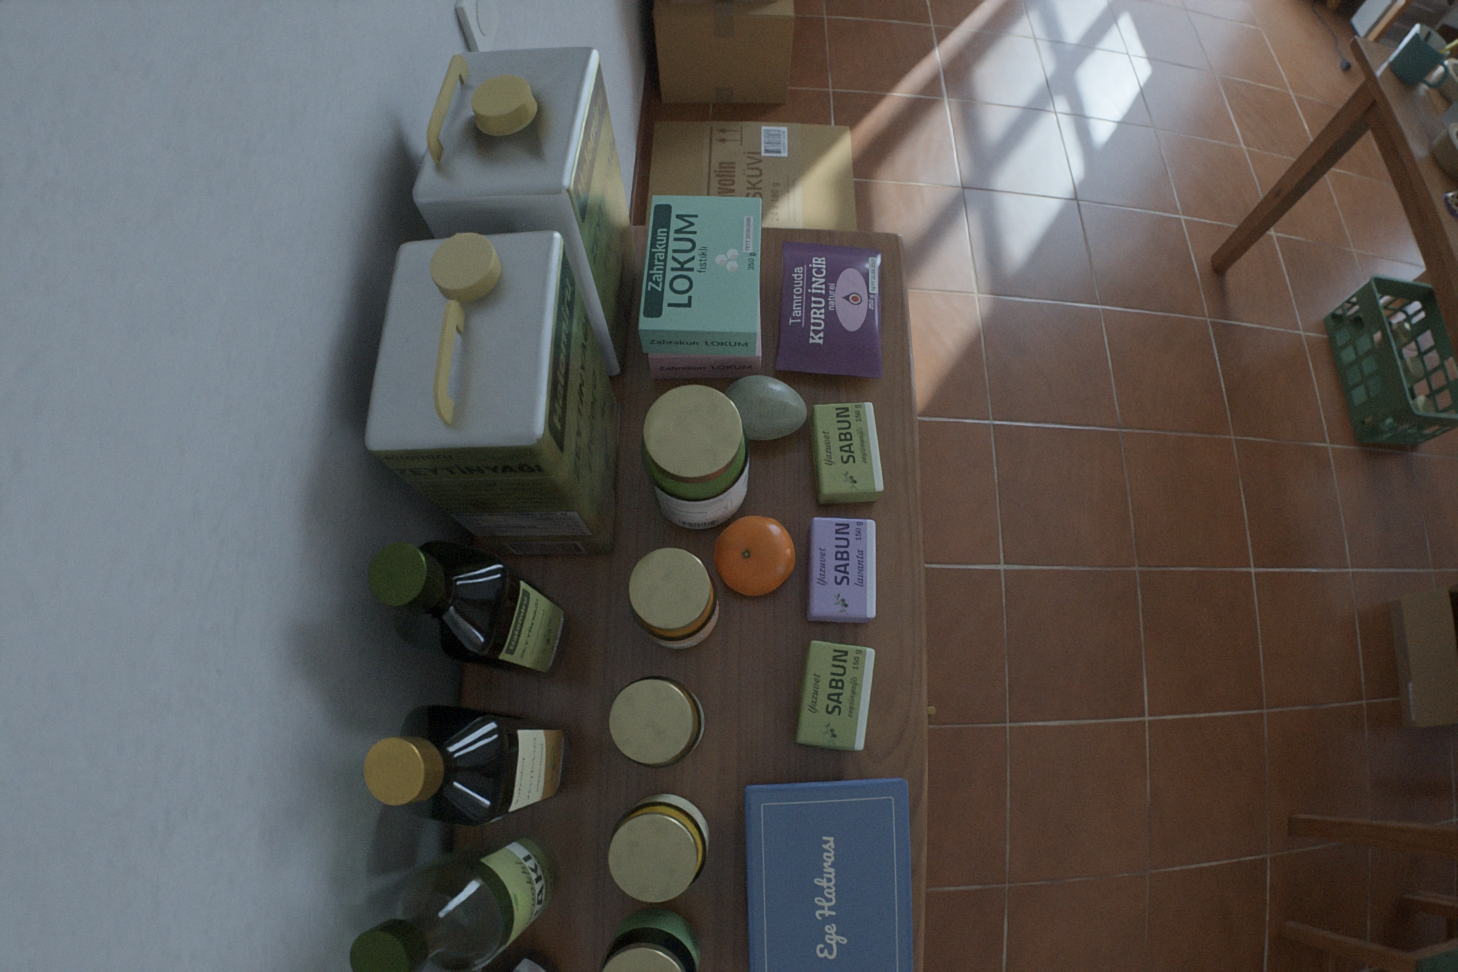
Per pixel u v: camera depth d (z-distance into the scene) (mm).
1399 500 1577
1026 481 1594
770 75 1771
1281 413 1638
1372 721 1436
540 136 472
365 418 499
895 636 667
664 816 525
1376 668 1468
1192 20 2020
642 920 560
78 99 212
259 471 373
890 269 764
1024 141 1844
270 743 380
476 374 426
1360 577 1527
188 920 291
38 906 203
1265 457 1607
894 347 740
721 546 648
